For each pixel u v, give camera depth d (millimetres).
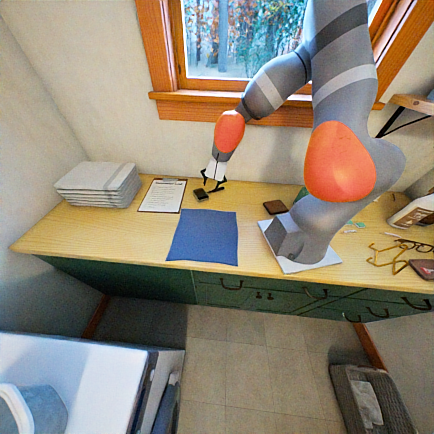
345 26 341
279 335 1169
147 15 531
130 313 1245
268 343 1136
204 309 1276
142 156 958
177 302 1188
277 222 585
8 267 653
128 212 795
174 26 603
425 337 820
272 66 466
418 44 535
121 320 1211
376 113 690
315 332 1187
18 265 686
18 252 682
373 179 347
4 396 256
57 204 824
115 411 316
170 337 1147
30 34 605
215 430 870
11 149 633
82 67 666
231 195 908
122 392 334
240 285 690
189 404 931
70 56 643
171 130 826
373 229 754
